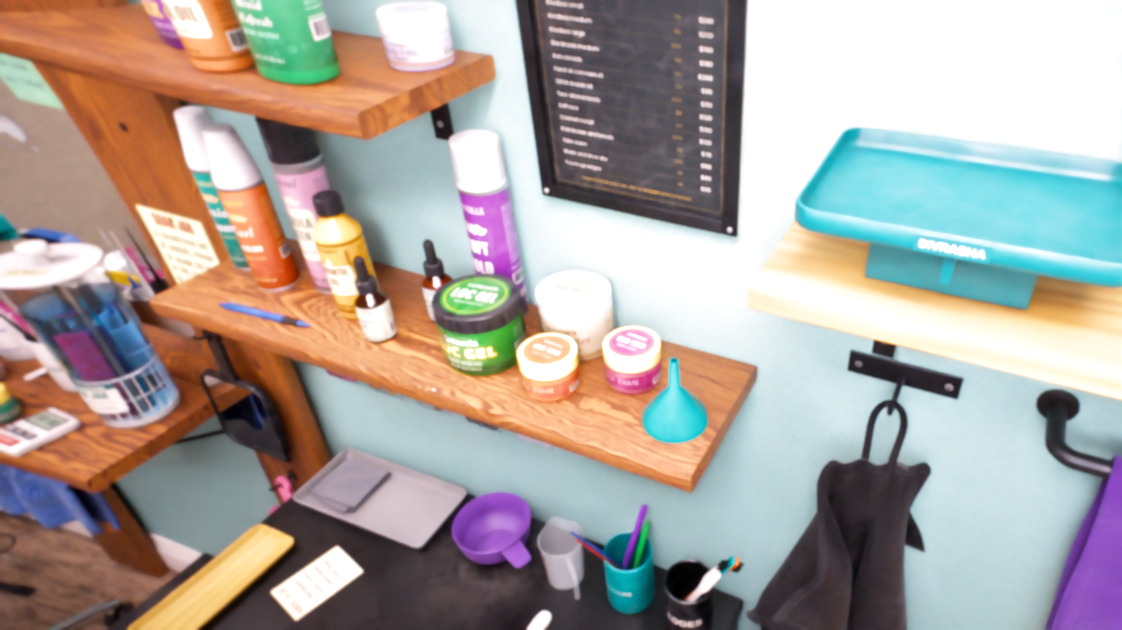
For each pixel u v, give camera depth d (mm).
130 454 1297
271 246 983
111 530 2134
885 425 859
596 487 1169
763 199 764
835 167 627
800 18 652
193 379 1438
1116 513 678
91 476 1257
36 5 998
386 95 696
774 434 942
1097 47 574
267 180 1088
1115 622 745
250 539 1225
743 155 739
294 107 686
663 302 898
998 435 802
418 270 1059
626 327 860
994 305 558
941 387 794
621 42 724
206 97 729
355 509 1271
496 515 1240
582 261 917
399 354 905
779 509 1016
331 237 893
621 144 787
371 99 687
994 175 613
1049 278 587
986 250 497
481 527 1228
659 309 907
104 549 2250
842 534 851
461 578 1167
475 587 1154
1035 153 611
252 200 944
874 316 549
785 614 838
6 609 2186
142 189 1145
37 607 2180
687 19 684
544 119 807
